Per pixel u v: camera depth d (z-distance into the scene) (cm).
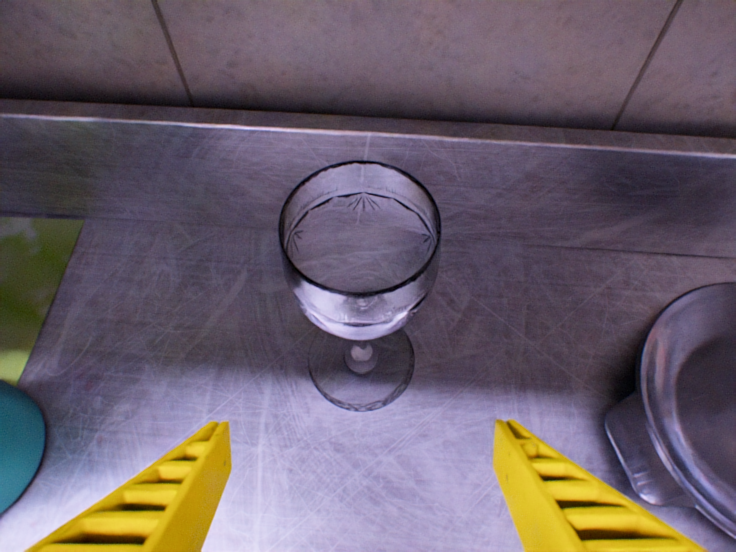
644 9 24.2
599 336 33.7
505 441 10.5
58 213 38.4
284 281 35.8
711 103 28.4
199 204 36.1
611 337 33.7
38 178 34.9
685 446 29.5
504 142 28.8
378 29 26.2
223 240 37.5
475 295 35.2
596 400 31.7
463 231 36.4
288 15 25.9
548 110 29.8
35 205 37.7
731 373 31.7
